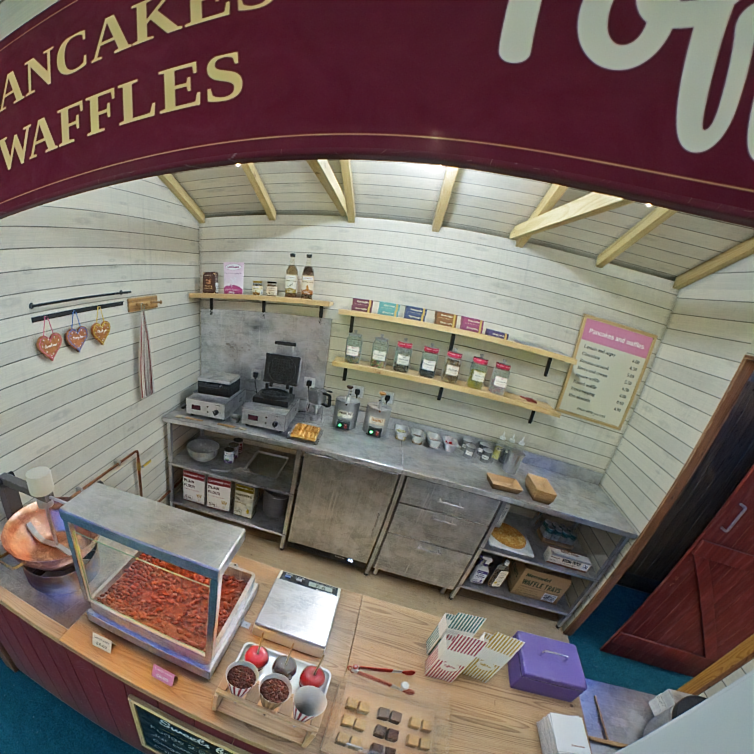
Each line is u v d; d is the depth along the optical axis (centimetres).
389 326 206.8
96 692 122.2
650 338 109.7
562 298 136.0
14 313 134.9
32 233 128.2
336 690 88.1
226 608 107.8
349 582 231.8
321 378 248.3
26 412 155.7
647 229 74.6
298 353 248.3
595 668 132.8
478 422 200.5
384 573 235.5
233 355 275.2
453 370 183.1
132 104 24.5
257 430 236.1
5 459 151.8
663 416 106.1
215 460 280.7
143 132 25.8
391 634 101.7
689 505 128.3
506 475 177.8
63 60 24.0
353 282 205.3
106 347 190.8
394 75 14.7
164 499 297.9
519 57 10.0
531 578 171.7
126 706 113.4
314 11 14.1
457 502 178.7
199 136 24.0
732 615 79.9
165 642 96.6
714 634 87.3
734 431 96.3
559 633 162.1
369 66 15.1
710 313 72.9
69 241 146.1
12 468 156.6
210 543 76.7
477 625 79.7
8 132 31.4
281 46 16.8
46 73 25.4
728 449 101.5
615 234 92.4
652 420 114.7
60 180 32.2
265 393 245.6
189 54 19.9
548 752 54.6
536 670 70.9
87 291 166.3
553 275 133.5
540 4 7.5
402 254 180.2
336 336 229.0
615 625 151.9
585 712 67.9
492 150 14.4
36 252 133.5
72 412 181.9
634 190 10.2
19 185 34.8
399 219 172.1
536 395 170.0
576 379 148.9
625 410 134.4
